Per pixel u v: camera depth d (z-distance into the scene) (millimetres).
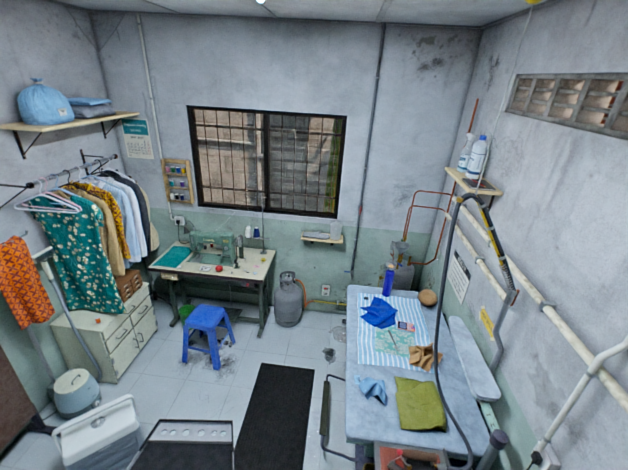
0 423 1912
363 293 2512
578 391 1036
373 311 2320
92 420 1978
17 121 2029
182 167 2961
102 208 2172
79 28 2418
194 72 2601
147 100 2746
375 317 2263
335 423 2443
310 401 2591
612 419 977
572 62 1308
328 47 2414
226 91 2639
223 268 2907
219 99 2674
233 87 2619
